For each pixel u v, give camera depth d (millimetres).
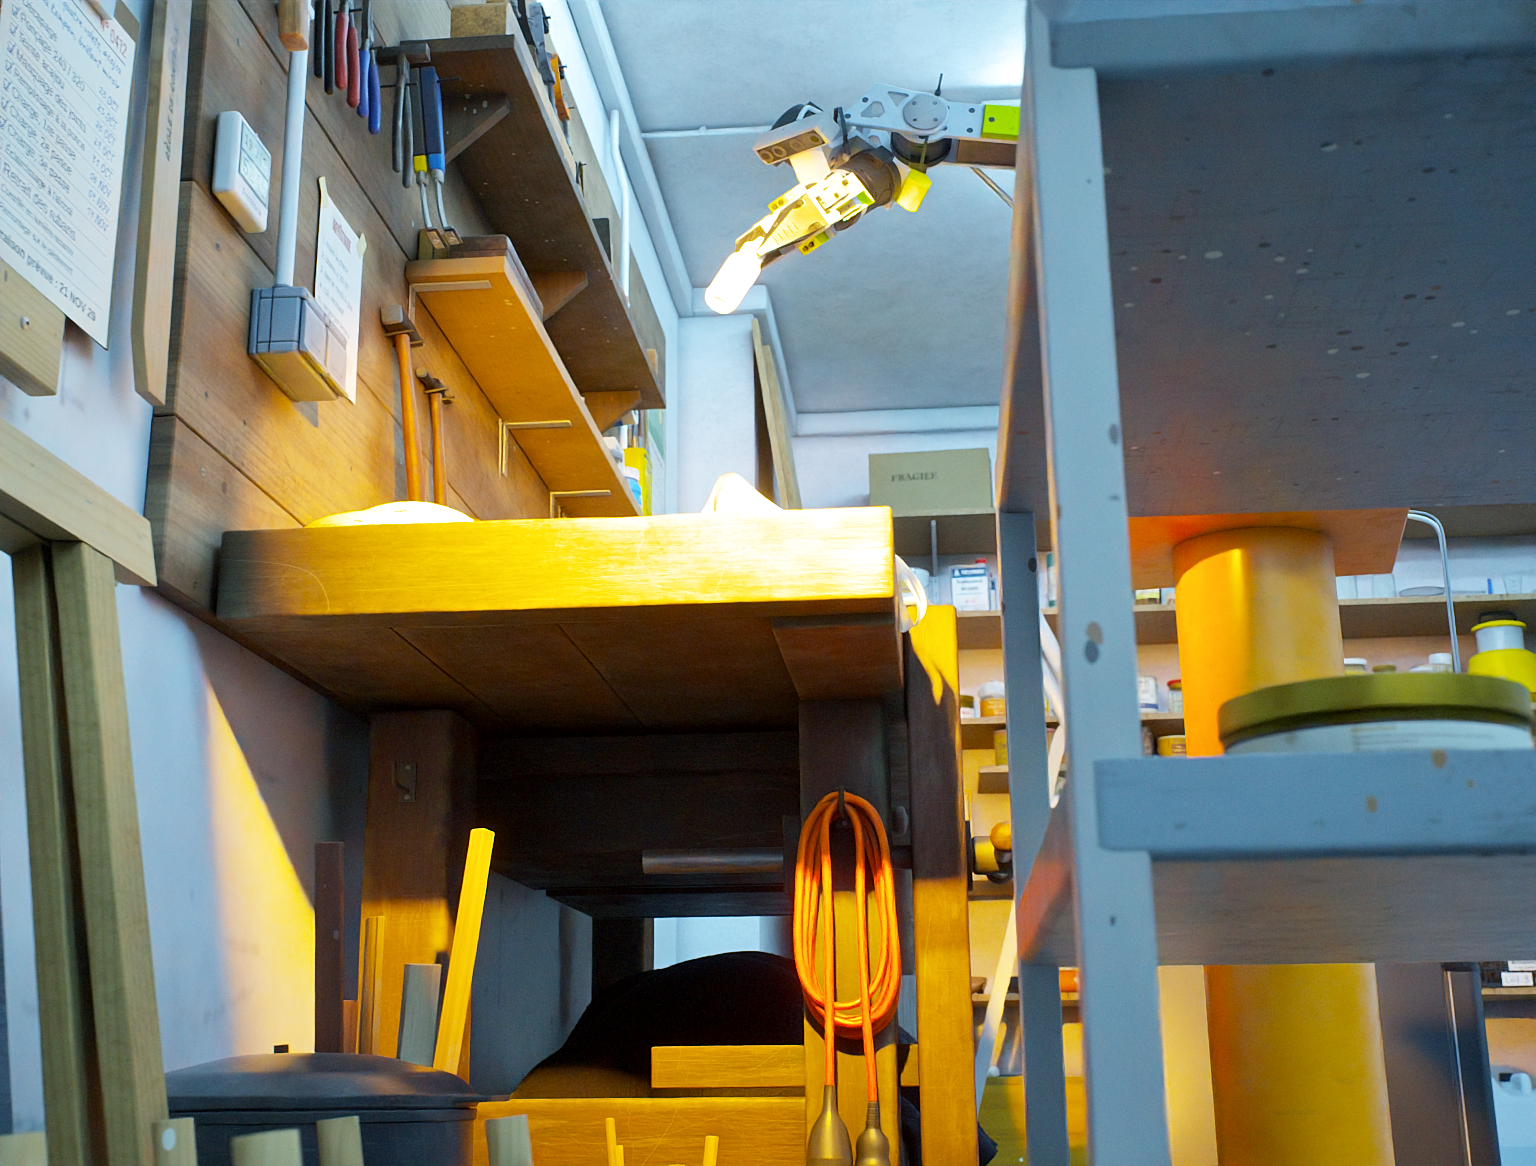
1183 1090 3493
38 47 1414
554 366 2672
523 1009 2980
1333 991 1618
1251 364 1074
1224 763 682
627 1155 1928
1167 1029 3528
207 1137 1288
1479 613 5484
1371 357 1065
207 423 1707
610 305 3154
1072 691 696
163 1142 992
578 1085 2203
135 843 1146
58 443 1461
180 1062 1647
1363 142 822
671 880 2520
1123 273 952
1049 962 1227
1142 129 809
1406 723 708
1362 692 714
